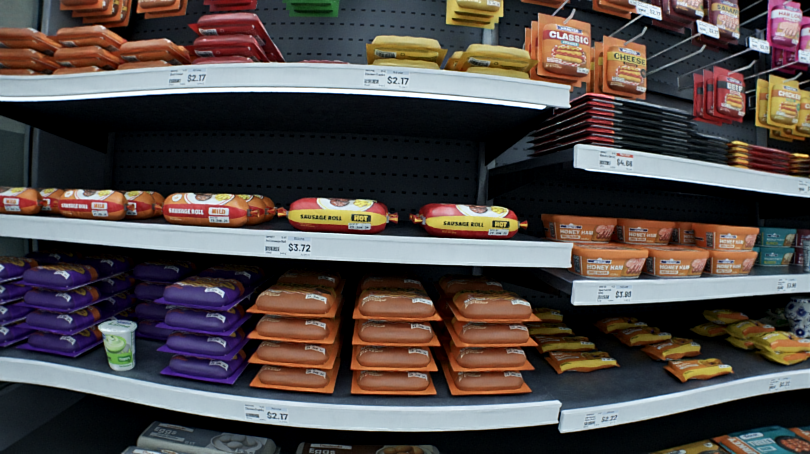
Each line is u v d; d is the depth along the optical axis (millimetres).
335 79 613
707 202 1290
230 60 641
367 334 626
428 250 609
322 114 887
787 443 779
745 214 1312
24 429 747
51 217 606
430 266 1218
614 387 705
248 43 634
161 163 1133
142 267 739
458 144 1203
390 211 1199
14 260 625
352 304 1206
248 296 766
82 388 544
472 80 630
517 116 806
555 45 851
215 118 933
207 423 979
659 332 940
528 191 1229
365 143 1181
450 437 1040
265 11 1131
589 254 669
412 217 742
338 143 1175
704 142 869
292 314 605
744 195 1051
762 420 957
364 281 789
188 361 608
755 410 1018
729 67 1271
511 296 680
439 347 821
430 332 641
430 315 636
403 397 638
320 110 845
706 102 1019
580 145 636
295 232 590
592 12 1213
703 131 1273
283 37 1141
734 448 780
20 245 1187
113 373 571
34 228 552
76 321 601
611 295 629
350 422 583
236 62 641
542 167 788
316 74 610
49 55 663
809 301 796
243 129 1107
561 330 1019
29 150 793
